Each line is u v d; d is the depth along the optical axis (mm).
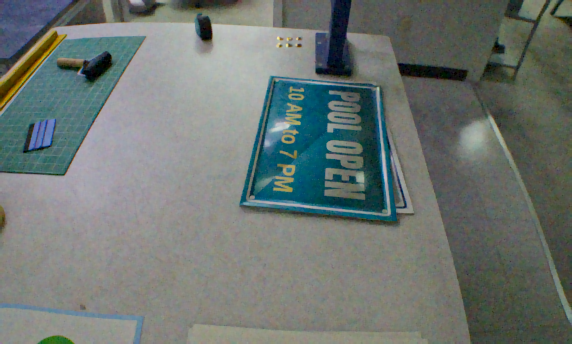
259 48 1098
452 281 614
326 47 1082
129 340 521
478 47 2494
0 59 1095
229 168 764
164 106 891
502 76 2825
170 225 663
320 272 614
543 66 3060
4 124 826
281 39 1139
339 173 759
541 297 1547
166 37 1121
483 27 2371
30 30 1226
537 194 1980
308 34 1173
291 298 581
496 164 2124
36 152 765
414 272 623
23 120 837
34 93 912
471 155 2164
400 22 2402
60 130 815
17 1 1397
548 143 2299
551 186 2030
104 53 987
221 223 671
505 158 2164
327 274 612
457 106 2490
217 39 1123
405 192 738
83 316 538
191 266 610
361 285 602
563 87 2844
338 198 714
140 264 608
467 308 1519
